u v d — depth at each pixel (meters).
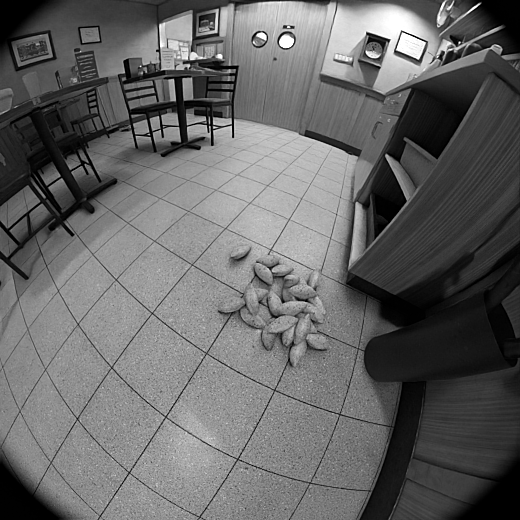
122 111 2.042
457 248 0.344
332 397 0.449
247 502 0.210
